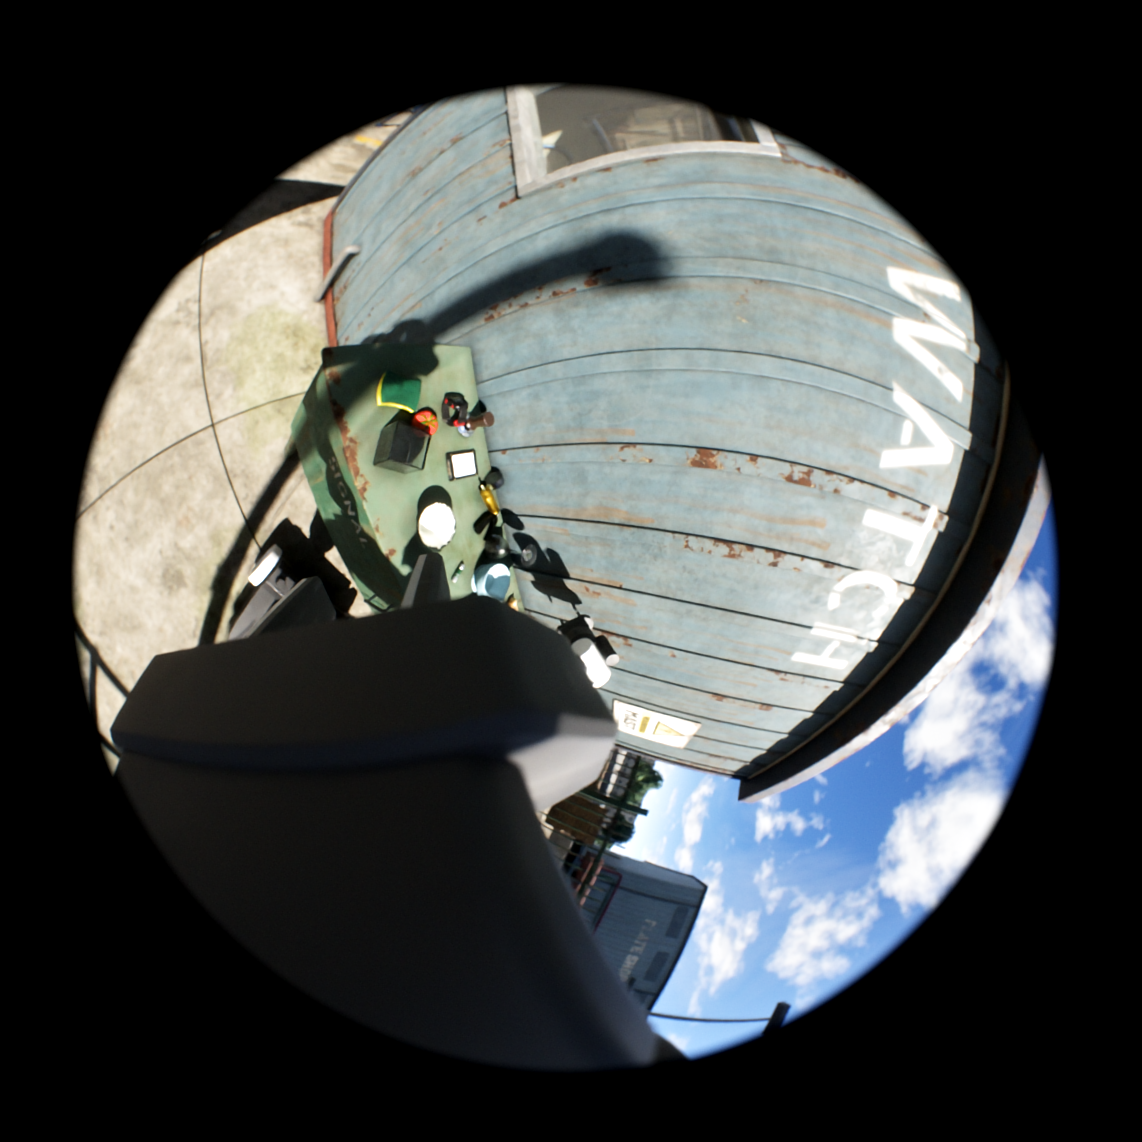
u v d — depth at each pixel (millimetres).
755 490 429
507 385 524
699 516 521
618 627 835
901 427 179
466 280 369
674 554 603
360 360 282
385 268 360
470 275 357
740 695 751
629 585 720
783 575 485
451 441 541
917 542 244
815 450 319
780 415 324
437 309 441
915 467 191
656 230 192
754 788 957
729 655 685
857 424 241
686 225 164
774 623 550
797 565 449
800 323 200
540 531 756
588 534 679
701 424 412
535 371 478
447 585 94
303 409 353
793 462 355
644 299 304
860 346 155
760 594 540
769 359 272
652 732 1142
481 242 286
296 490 773
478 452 629
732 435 394
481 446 633
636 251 238
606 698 1144
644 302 308
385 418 377
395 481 441
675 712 962
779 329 230
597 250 259
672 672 841
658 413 438
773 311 214
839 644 466
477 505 675
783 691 650
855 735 443
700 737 1001
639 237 214
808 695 604
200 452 296
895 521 268
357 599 1191
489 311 411
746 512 462
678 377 378
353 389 297
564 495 651
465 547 668
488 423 526
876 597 360
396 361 345
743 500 453
